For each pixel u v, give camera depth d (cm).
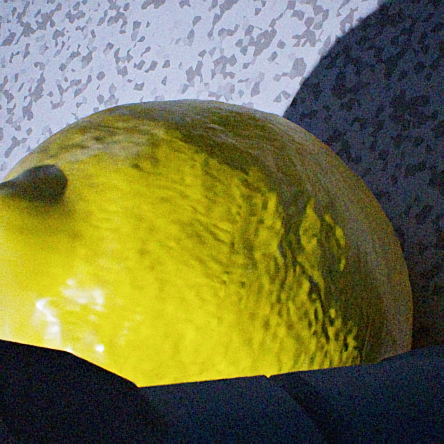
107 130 17.0
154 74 28.4
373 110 23.7
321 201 16.9
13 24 32.9
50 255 15.6
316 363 16.4
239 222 16.1
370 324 17.0
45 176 16.2
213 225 16.0
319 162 17.6
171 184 16.1
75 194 16.0
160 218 15.9
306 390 6.9
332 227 16.9
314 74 25.0
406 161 22.8
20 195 15.7
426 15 23.5
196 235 15.9
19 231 15.5
